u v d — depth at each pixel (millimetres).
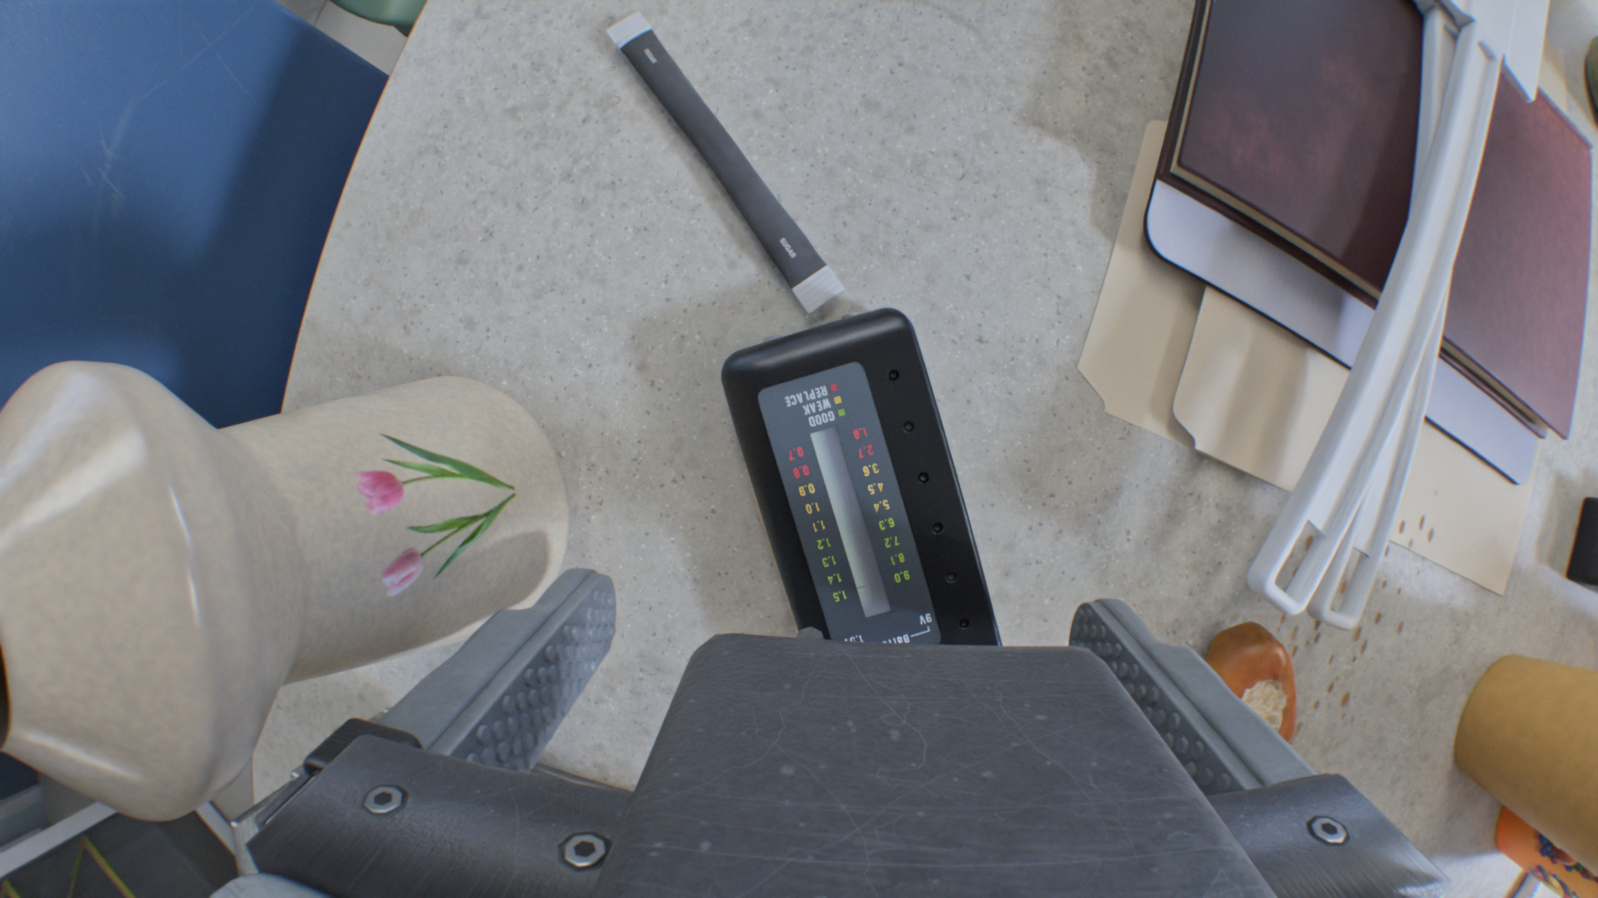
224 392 305
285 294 331
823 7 169
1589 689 128
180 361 269
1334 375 171
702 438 172
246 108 257
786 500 152
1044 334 172
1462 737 173
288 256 324
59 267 182
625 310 171
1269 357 169
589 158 170
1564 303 156
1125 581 174
